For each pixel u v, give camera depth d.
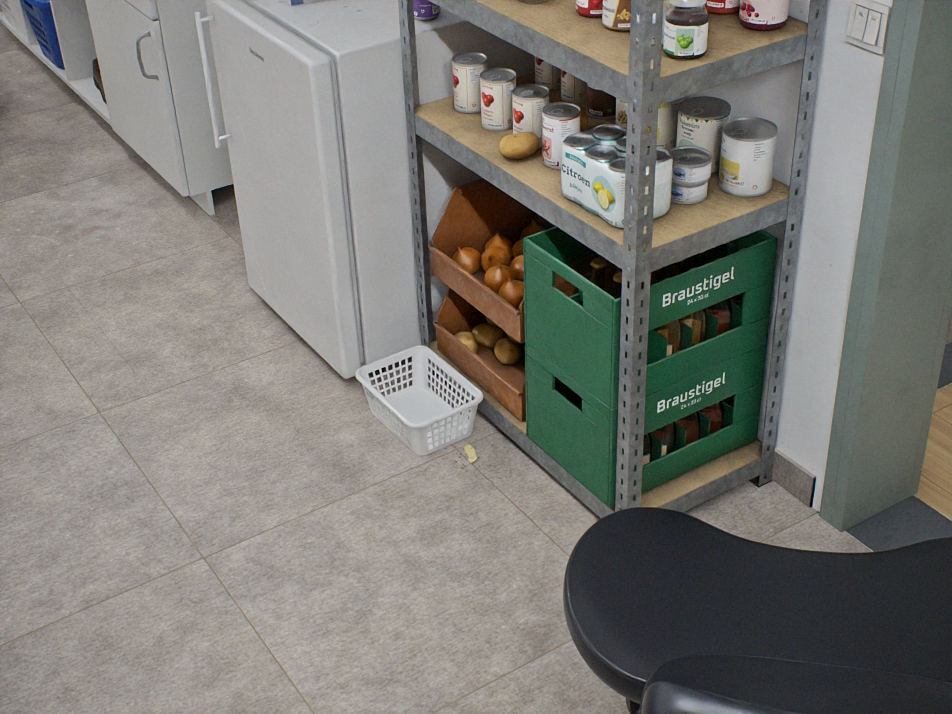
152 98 3.913
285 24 2.988
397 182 3.045
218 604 2.671
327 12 3.019
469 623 2.602
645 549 2.155
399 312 3.224
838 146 2.442
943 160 2.389
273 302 3.481
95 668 2.544
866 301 2.493
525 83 3.026
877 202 2.389
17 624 2.648
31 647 2.596
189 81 3.816
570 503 2.886
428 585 2.692
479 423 3.135
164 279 3.742
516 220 3.193
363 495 2.932
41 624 2.646
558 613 2.616
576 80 2.895
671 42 2.257
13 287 3.734
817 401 2.724
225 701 2.463
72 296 3.682
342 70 2.835
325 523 2.860
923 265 2.504
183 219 4.035
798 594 2.060
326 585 2.704
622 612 2.042
